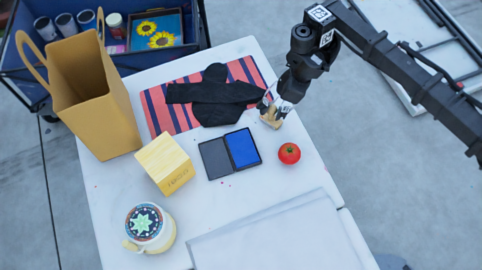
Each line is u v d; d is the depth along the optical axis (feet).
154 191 3.021
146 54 4.834
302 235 2.786
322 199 2.914
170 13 5.939
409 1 7.174
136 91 3.500
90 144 2.854
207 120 3.284
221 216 2.905
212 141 3.208
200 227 2.869
